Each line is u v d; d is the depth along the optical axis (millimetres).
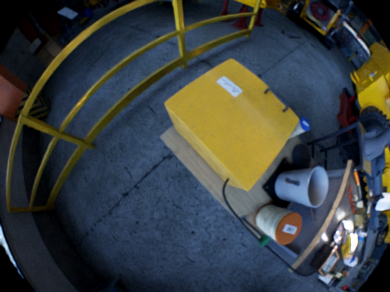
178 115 472
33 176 912
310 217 517
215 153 440
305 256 289
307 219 529
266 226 514
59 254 576
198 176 732
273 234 438
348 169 376
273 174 702
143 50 892
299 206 696
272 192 675
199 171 738
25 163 783
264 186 686
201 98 487
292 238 397
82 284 482
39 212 706
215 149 443
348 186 340
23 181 606
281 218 446
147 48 902
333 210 338
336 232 270
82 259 909
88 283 588
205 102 483
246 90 497
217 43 1466
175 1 593
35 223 500
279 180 647
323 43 2067
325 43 1976
